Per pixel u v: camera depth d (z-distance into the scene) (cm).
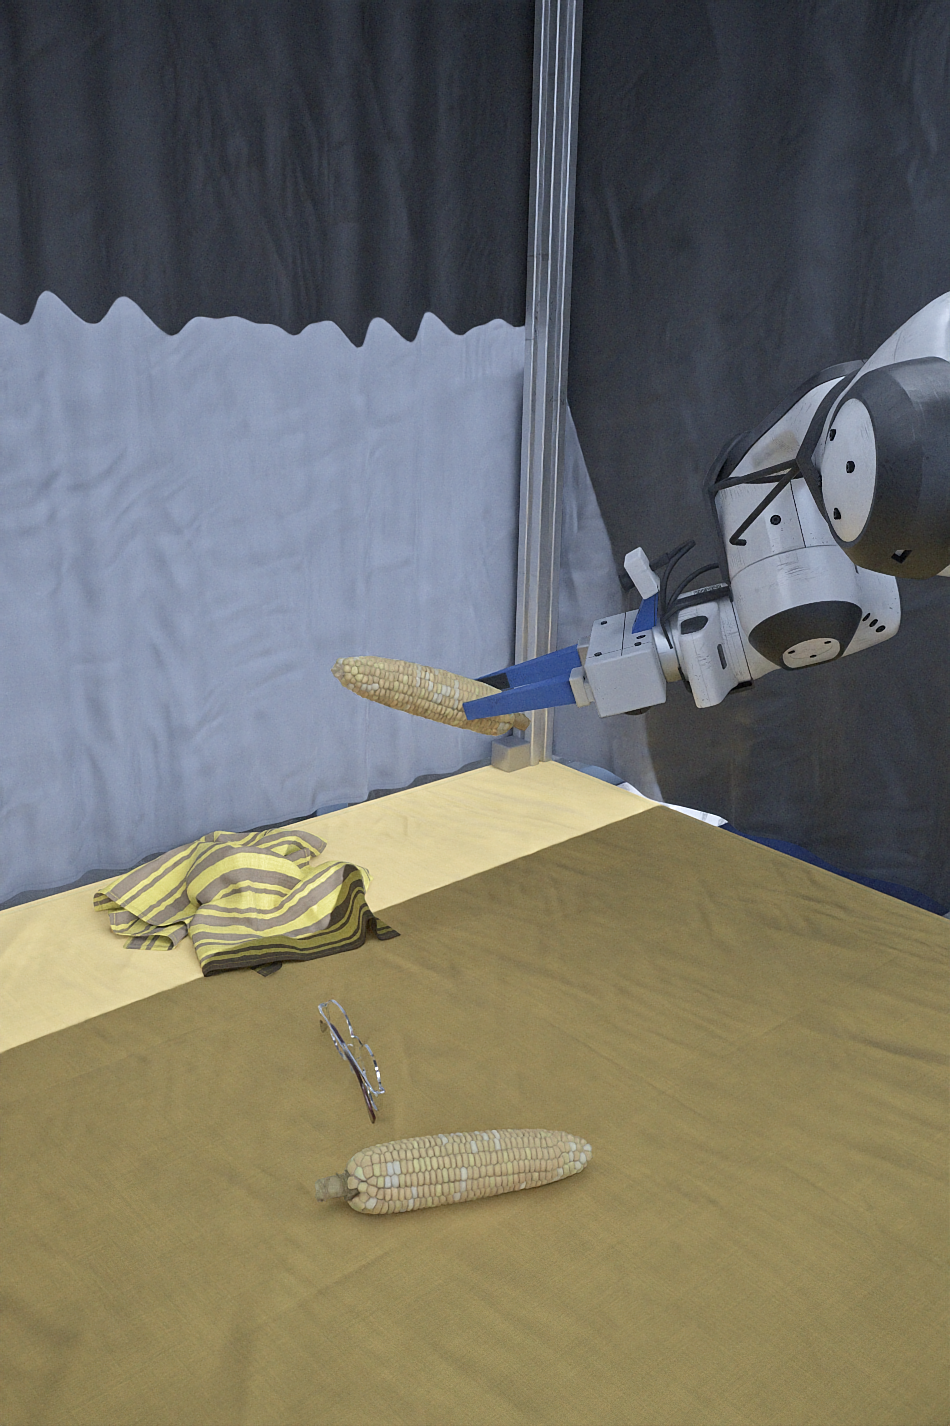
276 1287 83.0
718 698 104.6
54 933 126.9
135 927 127.9
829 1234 88.7
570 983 119.7
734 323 141.3
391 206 142.4
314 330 140.0
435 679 113.0
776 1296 83.1
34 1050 107.8
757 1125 100.0
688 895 137.4
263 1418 73.5
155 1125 98.6
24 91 114.8
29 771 131.6
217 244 130.1
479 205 150.3
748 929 130.4
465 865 143.4
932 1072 107.2
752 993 118.7
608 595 165.2
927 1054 109.8
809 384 85.2
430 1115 100.4
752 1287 83.8
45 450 124.0
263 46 127.8
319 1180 88.8
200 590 138.8
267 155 131.0
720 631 106.6
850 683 138.6
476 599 166.7
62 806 134.4
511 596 170.1
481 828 153.2
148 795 142.4
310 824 153.3
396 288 145.3
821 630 97.2
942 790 134.3
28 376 120.5
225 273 131.6
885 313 127.0
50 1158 94.7
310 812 156.2
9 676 128.0
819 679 143.1
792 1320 81.2
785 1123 100.3
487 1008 115.3
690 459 148.3
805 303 133.6
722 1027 113.1
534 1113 100.9
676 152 141.4
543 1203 91.1
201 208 128.0
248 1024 112.1
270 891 130.5
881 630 105.1
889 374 59.1
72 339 123.0
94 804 138.4
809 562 96.8
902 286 125.1
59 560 128.5
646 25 142.1
